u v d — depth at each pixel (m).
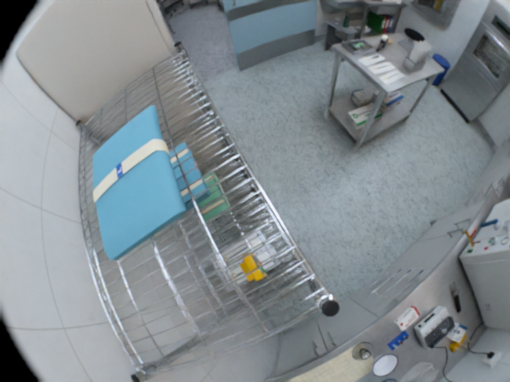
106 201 0.290
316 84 2.266
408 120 2.100
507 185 0.888
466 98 1.868
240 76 2.353
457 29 1.451
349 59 1.217
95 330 0.205
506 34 0.703
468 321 0.661
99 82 0.377
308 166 1.942
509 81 1.178
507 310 0.437
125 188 0.295
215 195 0.974
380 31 2.372
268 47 2.237
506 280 0.459
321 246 1.721
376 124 1.846
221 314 0.838
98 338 0.198
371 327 0.722
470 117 1.966
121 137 0.334
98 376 0.123
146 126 0.336
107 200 0.291
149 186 0.295
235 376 0.540
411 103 2.185
